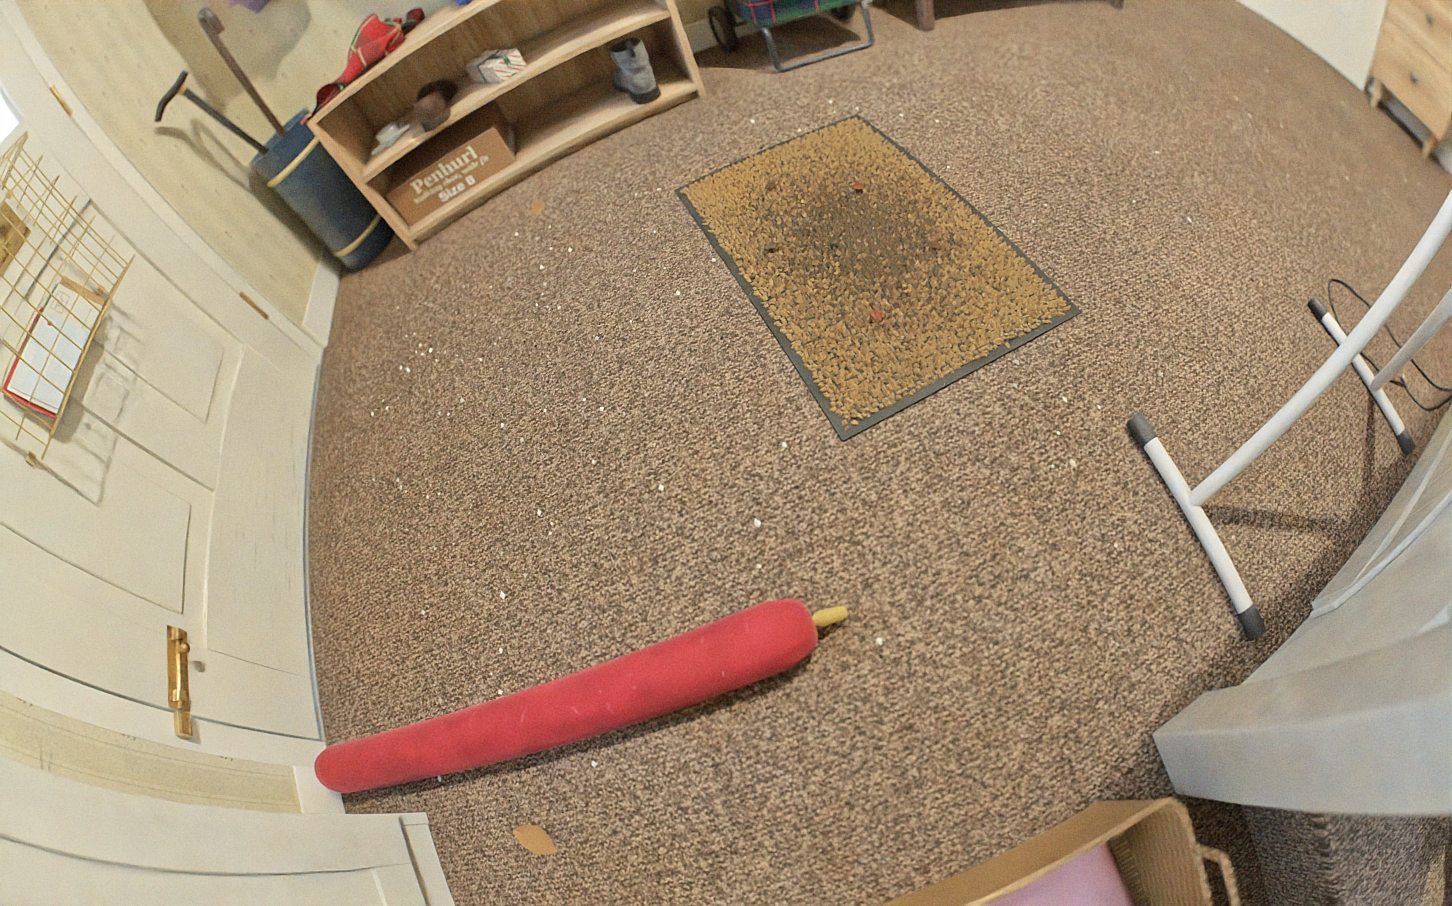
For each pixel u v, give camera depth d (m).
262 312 0.912
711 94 1.173
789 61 1.183
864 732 0.578
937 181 0.885
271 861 0.328
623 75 1.085
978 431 0.693
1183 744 0.419
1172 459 0.612
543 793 0.615
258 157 0.903
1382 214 0.648
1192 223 0.751
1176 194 0.784
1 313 0.208
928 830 0.515
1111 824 0.368
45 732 0.188
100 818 0.155
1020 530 0.630
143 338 0.554
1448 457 0.350
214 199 0.771
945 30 1.151
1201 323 0.675
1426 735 0.109
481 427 0.879
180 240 0.660
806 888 0.513
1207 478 0.542
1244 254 0.703
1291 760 0.245
